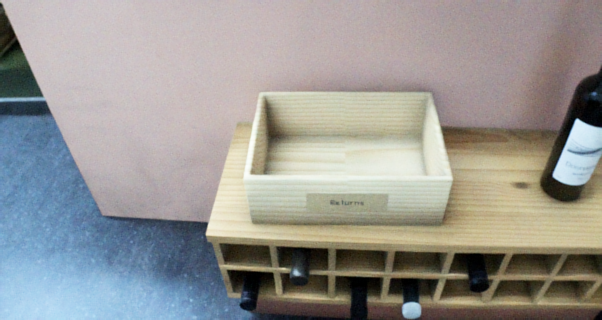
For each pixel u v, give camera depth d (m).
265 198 0.722
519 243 0.700
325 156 0.855
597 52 0.753
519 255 0.803
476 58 0.797
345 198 0.708
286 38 0.816
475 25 0.754
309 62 0.845
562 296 0.837
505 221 0.732
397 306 0.875
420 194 0.691
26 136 1.507
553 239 0.699
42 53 0.888
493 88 0.835
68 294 1.068
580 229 0.707
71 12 0.818
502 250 0.707
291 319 0.996
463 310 0.923
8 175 1.377
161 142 1.024
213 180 1.091
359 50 0.816
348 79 0.860
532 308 0.842
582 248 0.686
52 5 0.810
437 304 0.858
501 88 0.832
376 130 0.874
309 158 0.854
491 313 0.923
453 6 0.737
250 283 0.858
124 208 1.205
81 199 1.285
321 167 0.836
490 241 0.708
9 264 1.138
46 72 0.920
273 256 0.803
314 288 0.900
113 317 1.021
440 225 0.738
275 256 0.802
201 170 1.072
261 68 0.865
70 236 1.193
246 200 0.804
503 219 0.735
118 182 1.135
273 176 0.694
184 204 1.164
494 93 0.842
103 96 0.950
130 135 1.019
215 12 0.794
